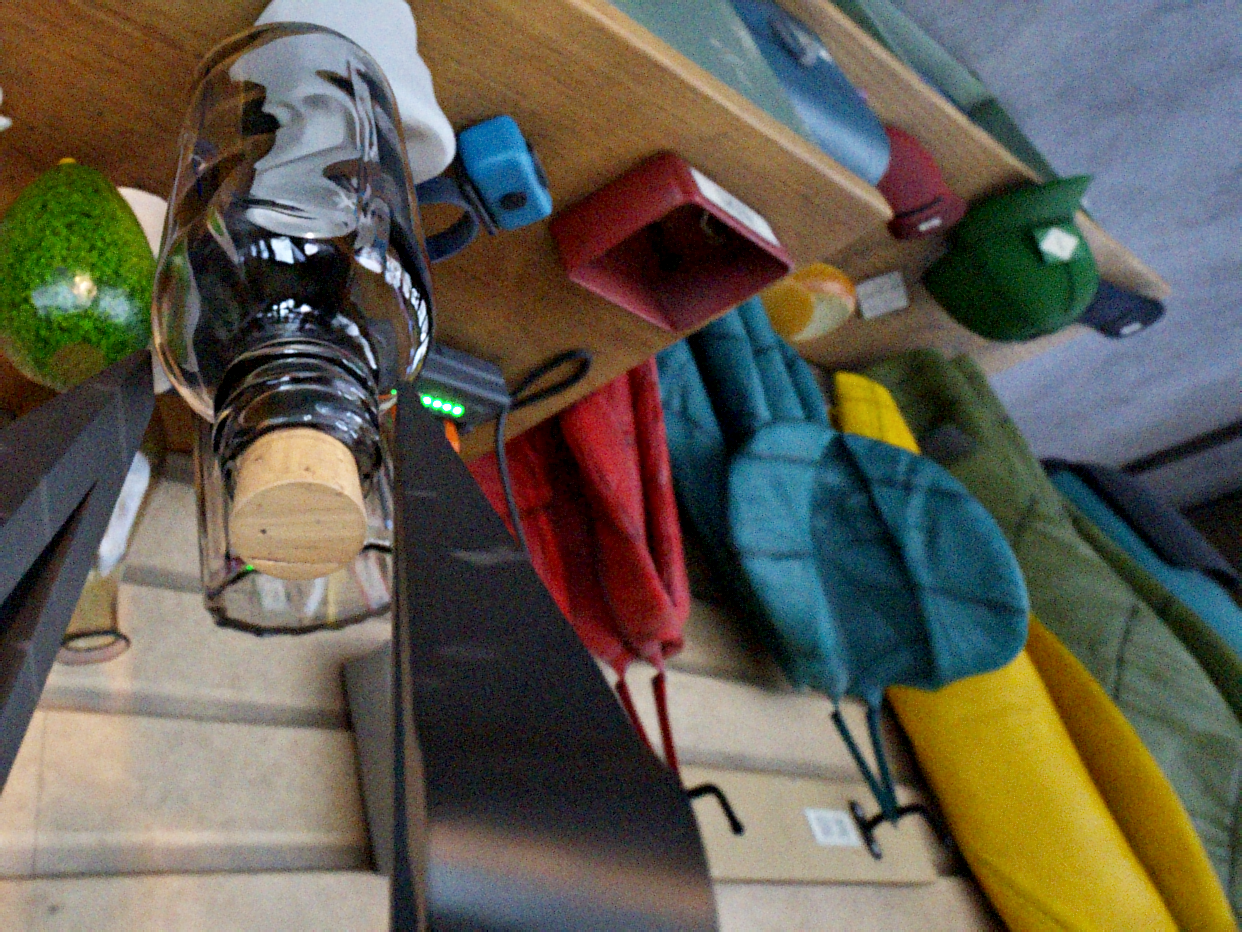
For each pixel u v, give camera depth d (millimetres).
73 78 472
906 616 1034
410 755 97
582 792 83
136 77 477
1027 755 1105
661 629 810
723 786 893
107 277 415
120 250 426
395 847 114
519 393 728
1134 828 1133
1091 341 2851
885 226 1428
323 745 685
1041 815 1080
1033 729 1119
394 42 435
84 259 416
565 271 583
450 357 673
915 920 1008
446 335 678
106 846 570
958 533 1003
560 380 743
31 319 409
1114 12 1913
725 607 1101
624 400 956
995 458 1510
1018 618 964
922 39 1788
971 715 1127
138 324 421
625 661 856
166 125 502
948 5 1837
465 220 555
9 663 128
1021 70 1993
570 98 531
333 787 676
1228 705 1355
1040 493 1539
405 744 103
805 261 675
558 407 772
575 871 78
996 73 1988
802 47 977
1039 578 1396
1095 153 2223
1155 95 2108
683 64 538
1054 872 1059
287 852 636
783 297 1429
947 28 1879
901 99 1237
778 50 965
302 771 667
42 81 471
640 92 536
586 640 841
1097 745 1172
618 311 687
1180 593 1561
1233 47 2034
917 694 1152
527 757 87
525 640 105
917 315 1619
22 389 649
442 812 80
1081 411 3175
